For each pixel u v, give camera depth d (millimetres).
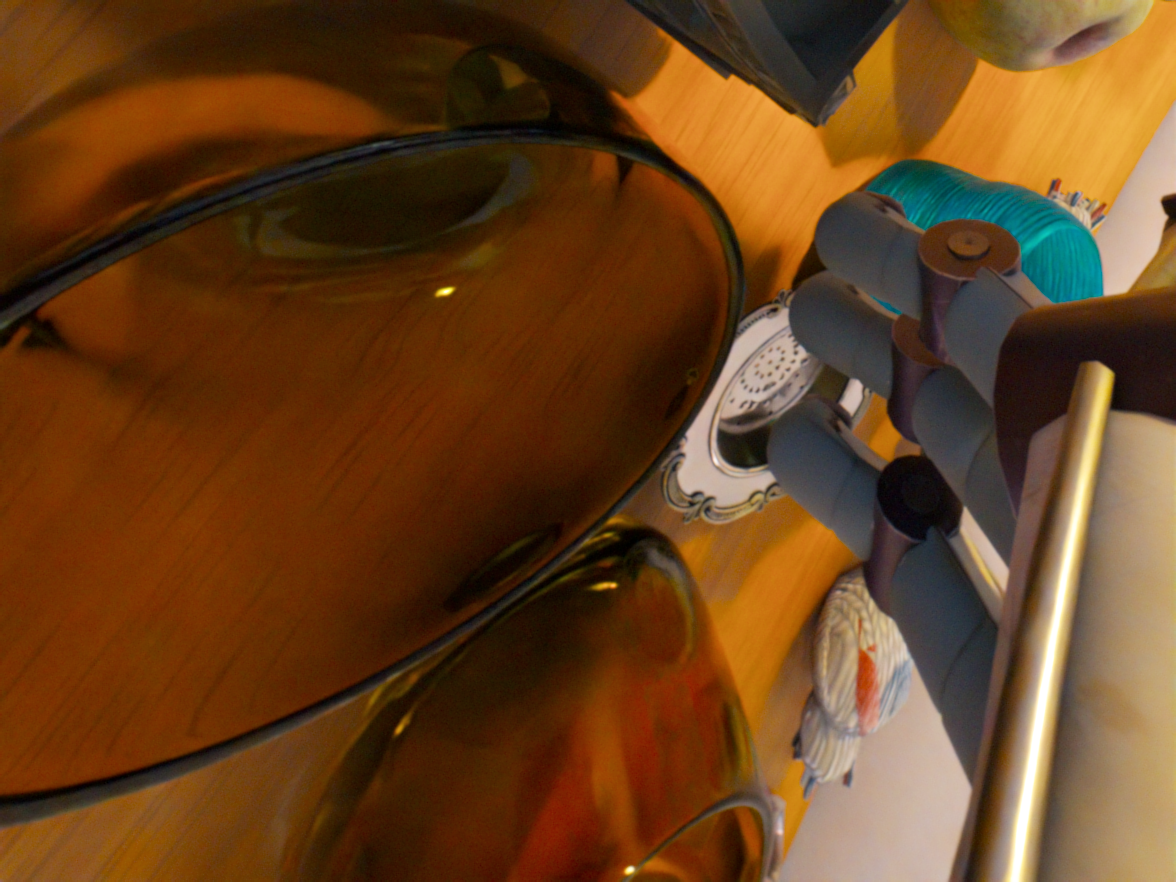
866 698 292
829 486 106
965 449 90
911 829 351
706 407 211
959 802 342
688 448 212
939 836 343
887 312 113
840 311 111
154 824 177
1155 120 383
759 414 250
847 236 97
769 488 244
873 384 106
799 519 292
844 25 82
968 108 271
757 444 244
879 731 372
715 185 204
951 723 86
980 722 83
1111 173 372
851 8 83
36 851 166
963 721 85
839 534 105
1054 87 306
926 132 259
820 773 304
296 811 196
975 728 83
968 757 84
